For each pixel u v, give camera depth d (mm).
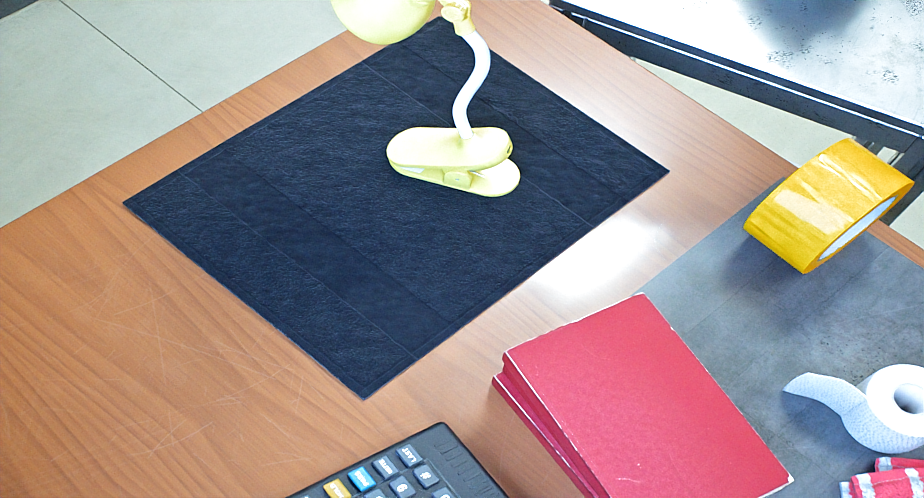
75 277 857
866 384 793
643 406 740
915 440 777
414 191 912
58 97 1867
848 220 800
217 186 904
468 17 738
